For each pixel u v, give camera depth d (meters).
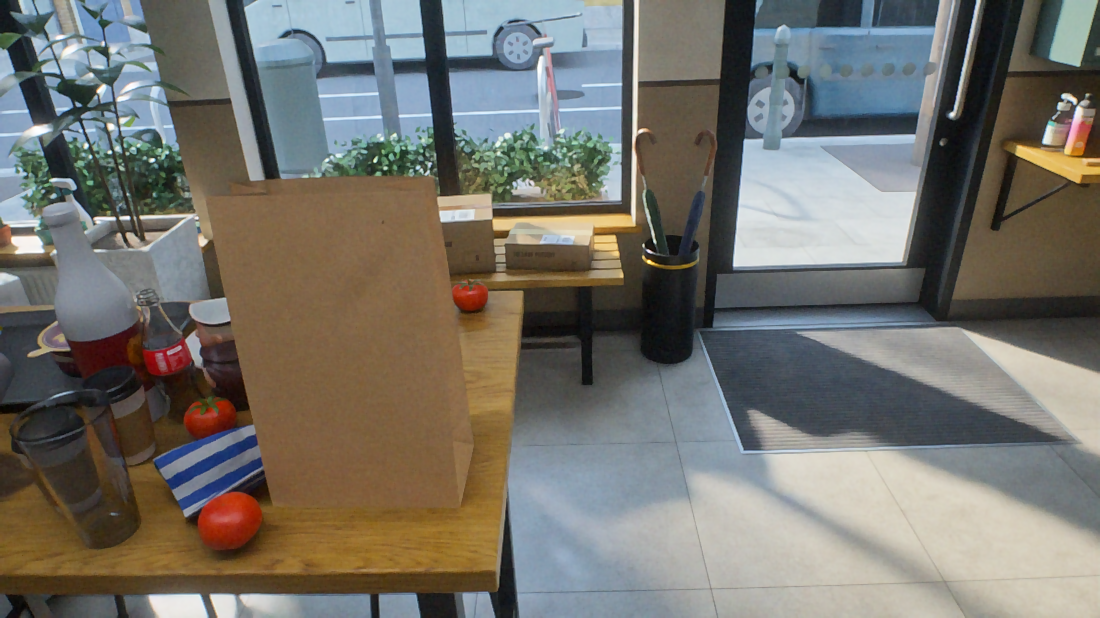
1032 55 2.440
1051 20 2.313
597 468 2.189
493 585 0.650
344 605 1.754
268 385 0.668
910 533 1.893
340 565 0.651
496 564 0.649
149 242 2.517
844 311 3.041
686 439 2.301
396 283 0.619
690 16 2.398
